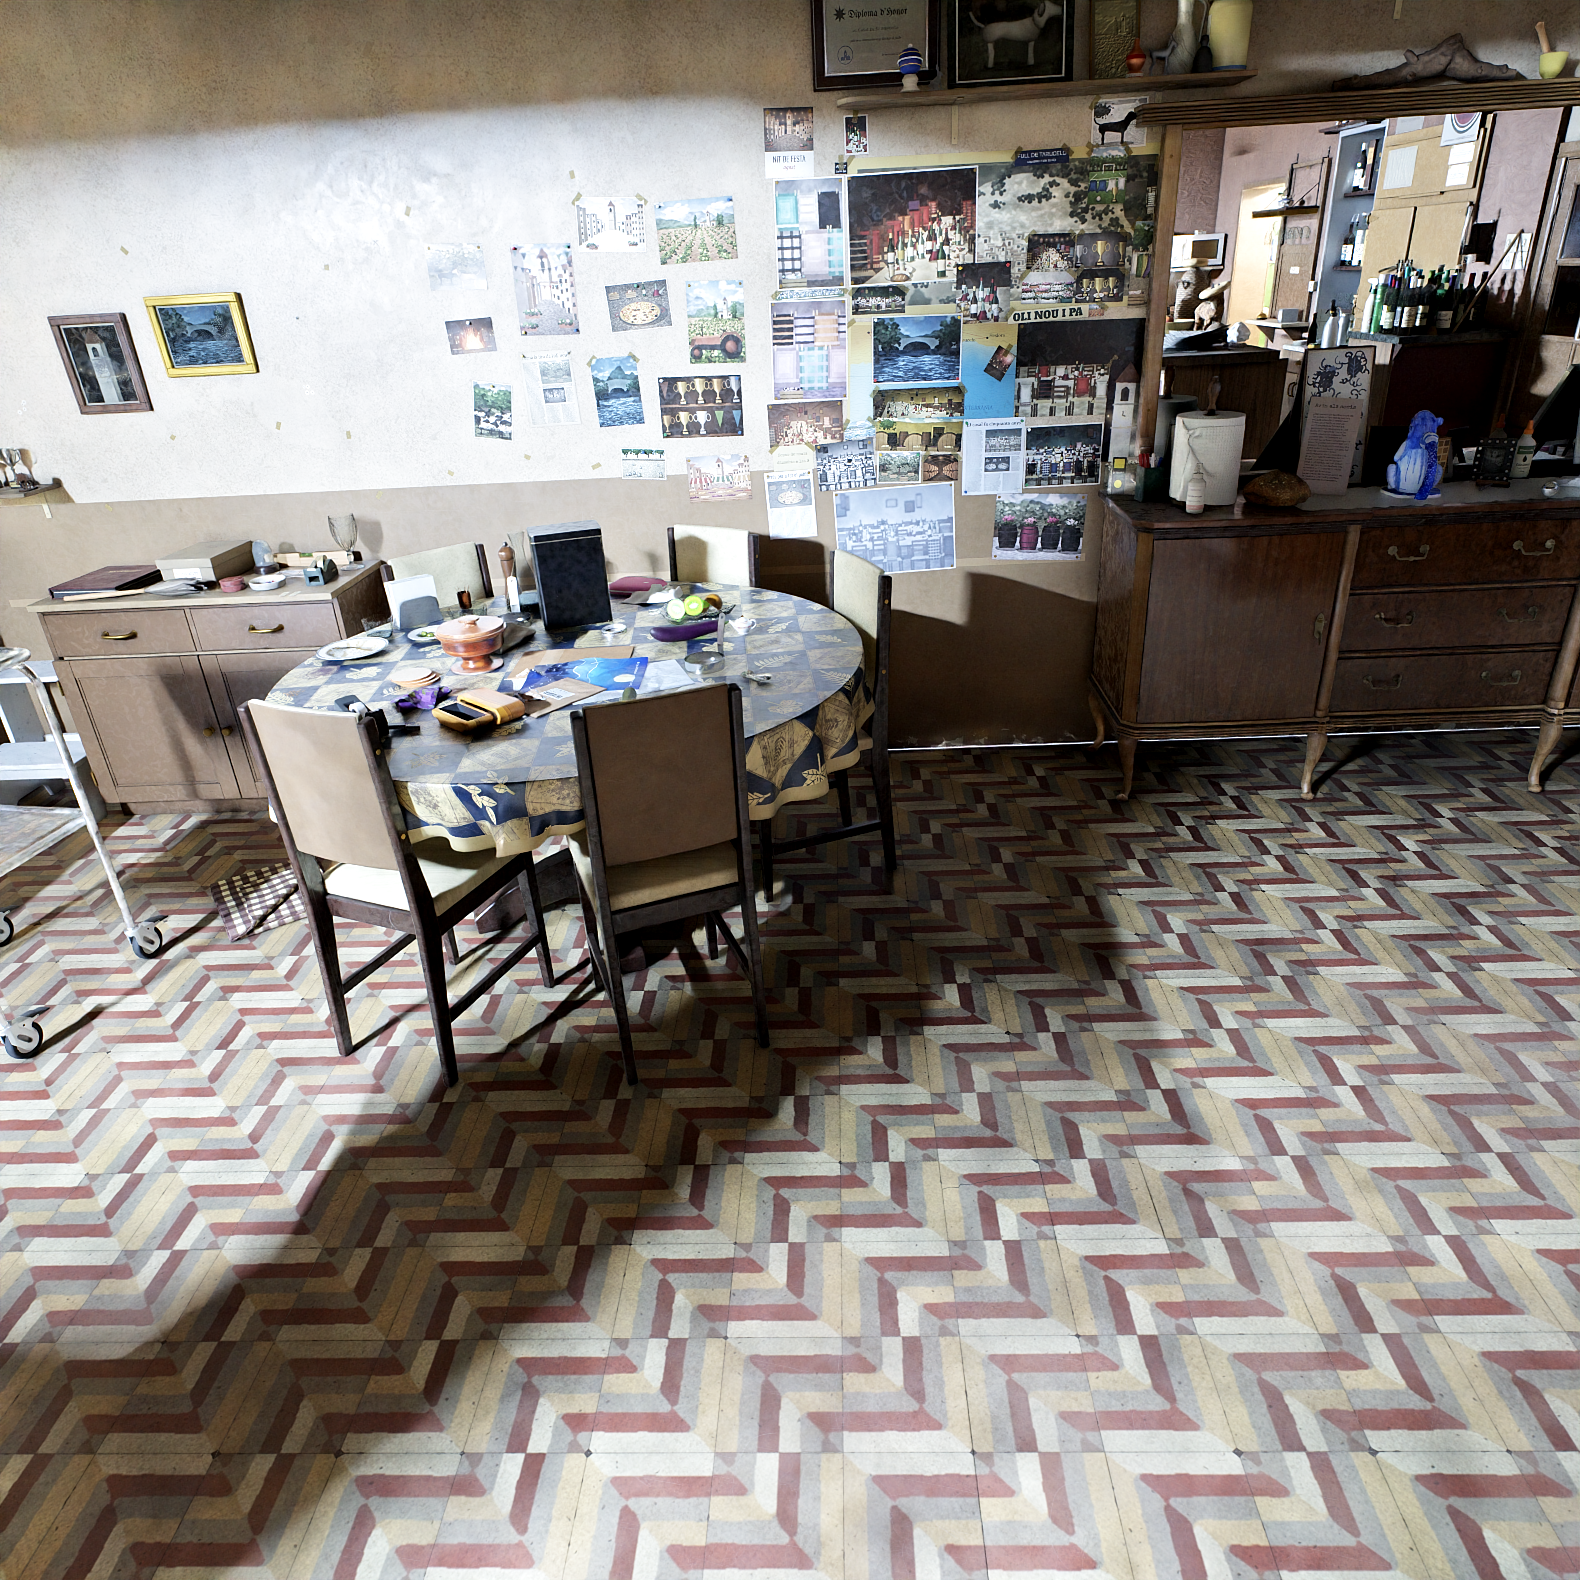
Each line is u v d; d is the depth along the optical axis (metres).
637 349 3.453
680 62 3.107
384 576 3.253
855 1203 2.106
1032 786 3.707
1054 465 3.572
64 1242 2.121
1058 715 3.966
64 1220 2.172
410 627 3.171
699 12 3.053
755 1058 2.508
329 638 3.496
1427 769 3.668
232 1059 2.604
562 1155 2.262
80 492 3.712
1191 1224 2.020
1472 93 2.999
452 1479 1.661
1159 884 3.098
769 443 3.569
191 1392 1.815
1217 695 3.362
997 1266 1.958
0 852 2.660
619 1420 1.732
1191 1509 1.565
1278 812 3.448
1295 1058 2.413
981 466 3.580
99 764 3.707
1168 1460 1.630
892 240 3.291
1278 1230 1.997
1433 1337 1.789
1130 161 3.181
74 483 3.699
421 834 2.243
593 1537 1.574
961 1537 1.547
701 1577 1.518
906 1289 1.924
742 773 2.233
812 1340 1.843
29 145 3.252
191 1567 1.565
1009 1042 2.512
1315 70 3.069
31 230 3.354
